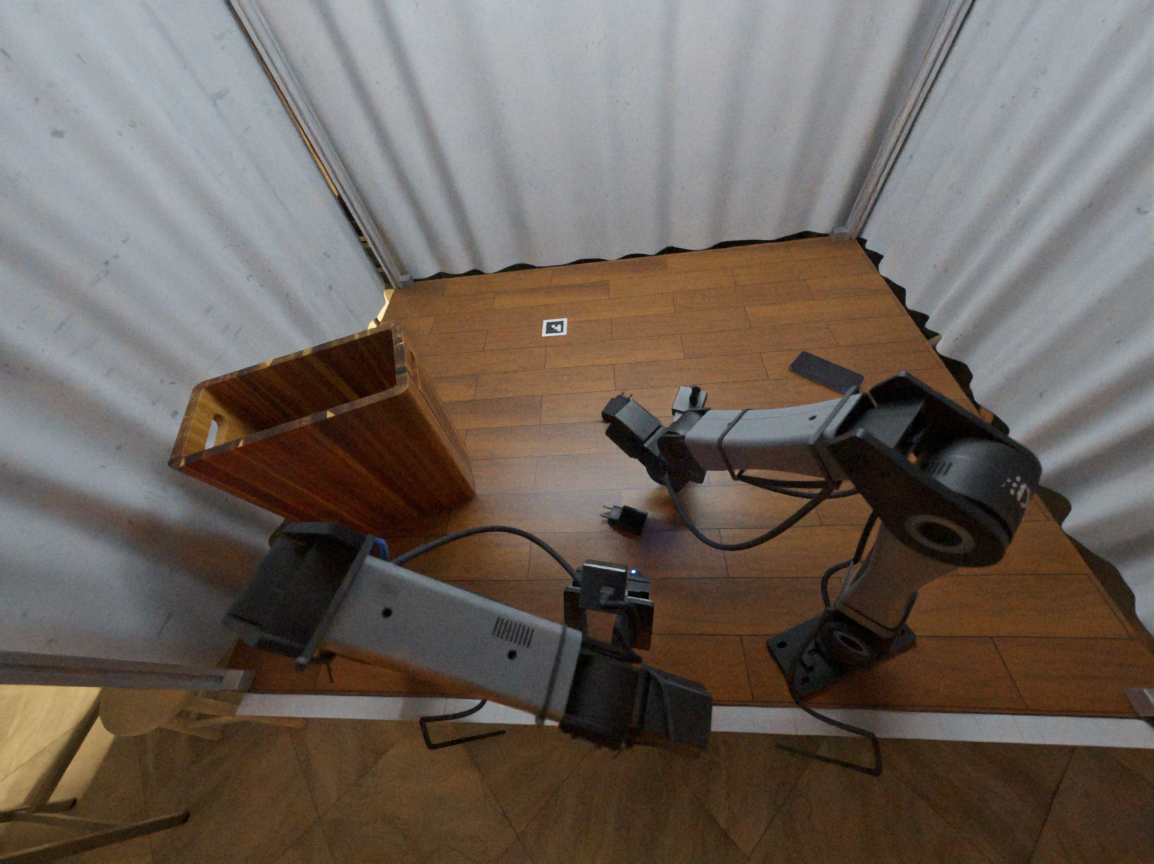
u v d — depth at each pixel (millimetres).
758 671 554
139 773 1364
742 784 1147
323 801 1253
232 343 717
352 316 1026
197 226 667
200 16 692
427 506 743
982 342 753
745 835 1089
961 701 508
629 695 288
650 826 1123
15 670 415
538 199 1033
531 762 1238
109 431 539
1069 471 604
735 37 781
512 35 786
